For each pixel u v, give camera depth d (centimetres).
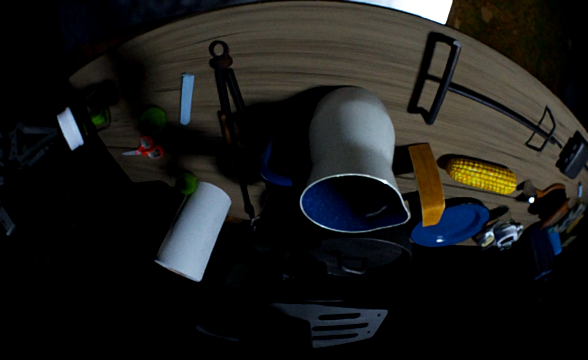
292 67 24.1
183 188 44.3
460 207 34.2
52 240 83.7
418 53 18.1
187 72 26.6
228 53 22.4
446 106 22.0
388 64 20.6
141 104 32.9
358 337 13.5
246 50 23.0
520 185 26.0
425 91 21.6
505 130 20.0
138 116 35.7
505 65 13.2
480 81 17.0
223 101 28.0
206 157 42.3
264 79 26.2
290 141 34.3
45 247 76.0
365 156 17.0
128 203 331.1
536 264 26.7
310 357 9.0
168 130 37.7
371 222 21.9
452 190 33.8
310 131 24.3
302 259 18.5
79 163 118.0
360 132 19.0
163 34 21.3
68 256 98.2
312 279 15.7
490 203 33.1
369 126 19.4
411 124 26.2
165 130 37.9
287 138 34.0
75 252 110.2
